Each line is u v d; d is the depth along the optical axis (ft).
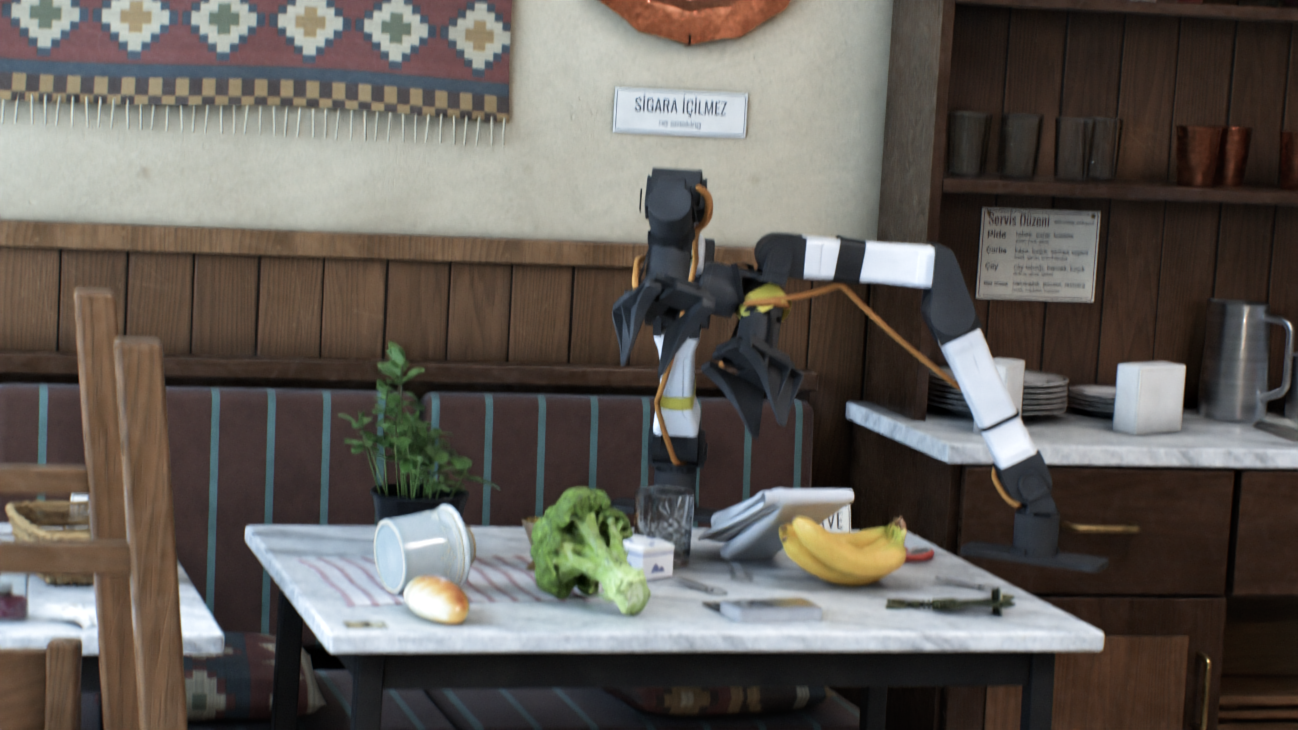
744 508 12.977
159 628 7.671
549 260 15.394
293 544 13.096
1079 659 14.819
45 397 14.589
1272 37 16.280
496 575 12.636
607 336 15.579
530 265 15.416
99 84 14.657
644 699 14.131
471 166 15.263
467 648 11.485
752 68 15.597
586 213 15.460
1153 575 14.881
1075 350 16.217
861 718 14.270
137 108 14.774
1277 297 16.498
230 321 15.037
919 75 15.298
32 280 14.748
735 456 15.564
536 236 15.404
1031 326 16.129
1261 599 16.712
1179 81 16.169
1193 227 16.306
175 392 14.777
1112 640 14.853
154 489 7.620
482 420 15.186
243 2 14.793
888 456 15.419
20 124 14.634
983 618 12.337
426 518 12.103
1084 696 14.853
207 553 14.836
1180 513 14.875
